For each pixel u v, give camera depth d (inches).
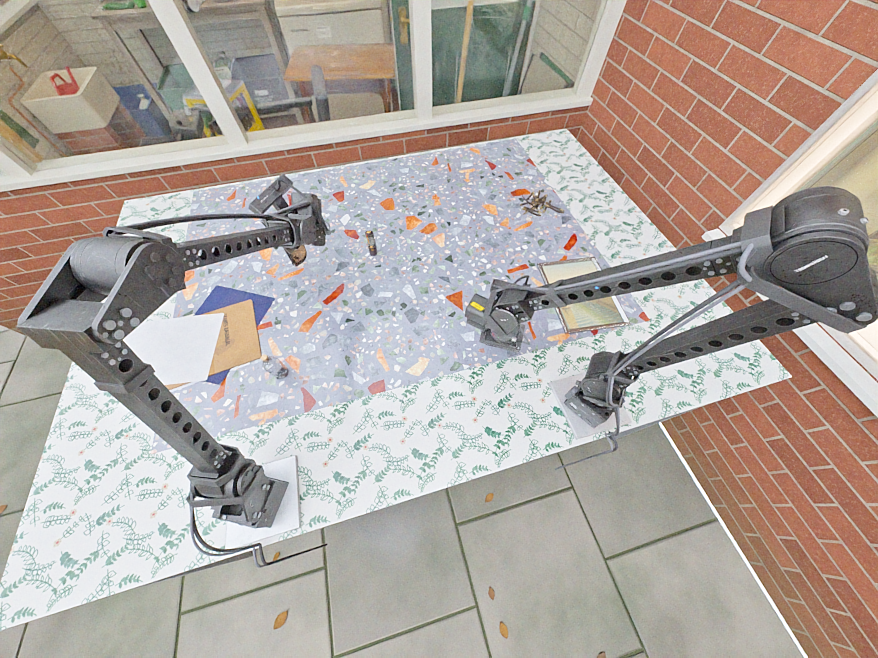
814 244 11.21
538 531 55.65
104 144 94.39
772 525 48.02
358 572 52.79
